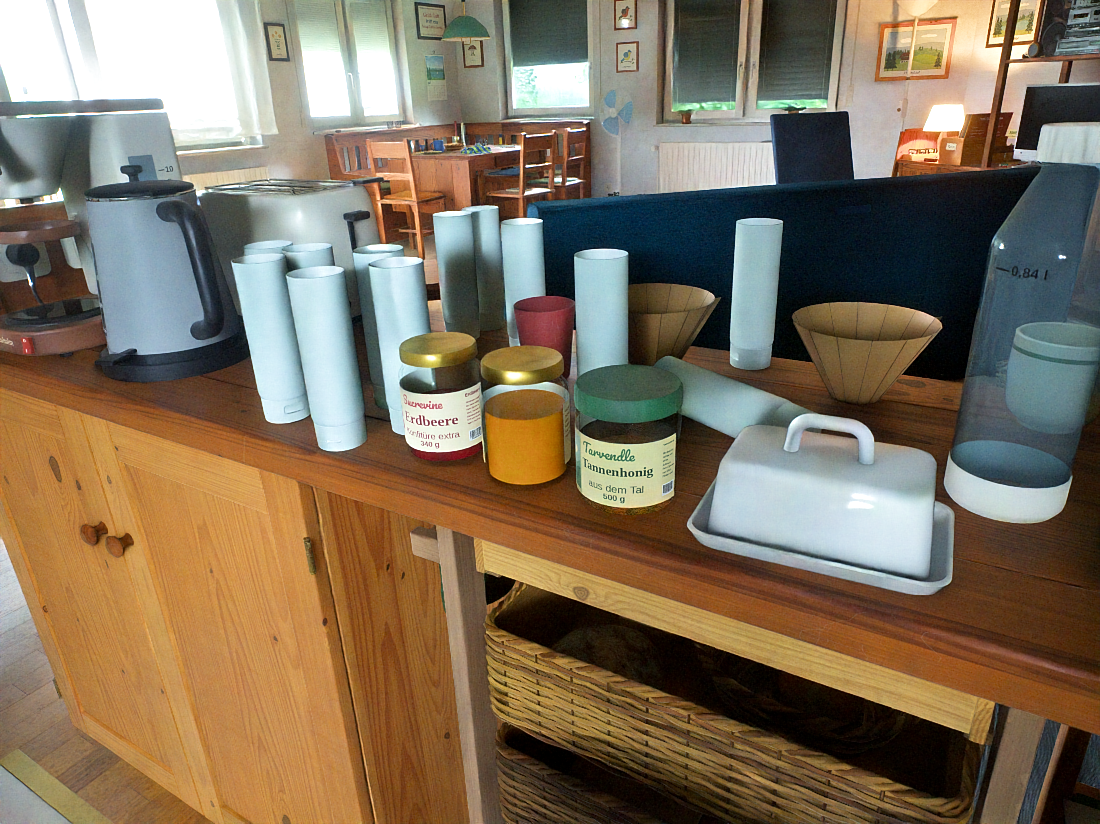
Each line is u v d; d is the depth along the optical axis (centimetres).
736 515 51.5
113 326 89.3
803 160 496.7
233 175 563.9
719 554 52.3
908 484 47.3
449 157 594.5
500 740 87.5
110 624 115.9
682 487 61.3
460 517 62.5
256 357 73.8
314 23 630.4
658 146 695.2
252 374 91.2
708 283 241.2
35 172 96.0
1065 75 464.9
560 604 95.0
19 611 188.6
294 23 601.3
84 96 486.1
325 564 80.3
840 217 244.0
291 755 99.0
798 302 251.7
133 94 514.8
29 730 151.9
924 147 556.2
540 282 89.5
